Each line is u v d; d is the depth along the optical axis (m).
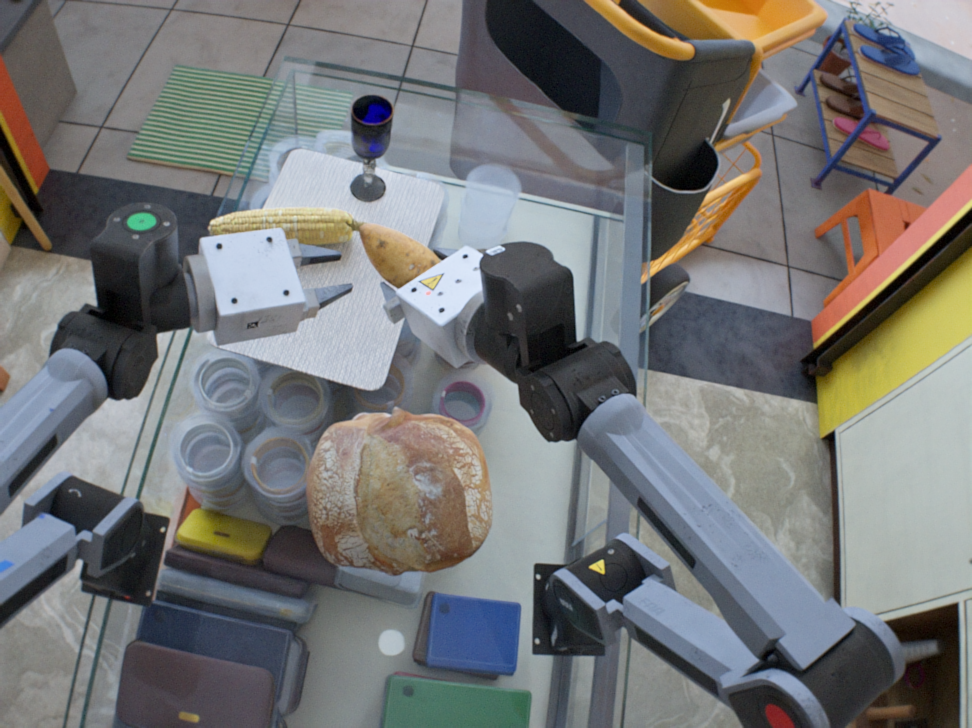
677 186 1.490
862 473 1.788
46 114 2.001
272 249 0.665
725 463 1.955
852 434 1.873
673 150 1.279
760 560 0.438
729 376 2.079
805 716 0.370
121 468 1.678
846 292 2.037
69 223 1.942
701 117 1.236
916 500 1.540
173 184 2.055
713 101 1.215
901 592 1.511
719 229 2.319
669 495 0.476
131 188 2.027
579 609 0.632
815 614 0.409
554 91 1.810
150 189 2.035
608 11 0.976
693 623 0.543
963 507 1.372
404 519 0.700
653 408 1.992
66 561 0.531
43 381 0.491
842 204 2.486
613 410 0.517
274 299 0.640
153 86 2.209
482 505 0.748
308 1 2.491
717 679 0.488
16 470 0.426
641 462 0.496
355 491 0.704
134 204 0.577
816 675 0.383
